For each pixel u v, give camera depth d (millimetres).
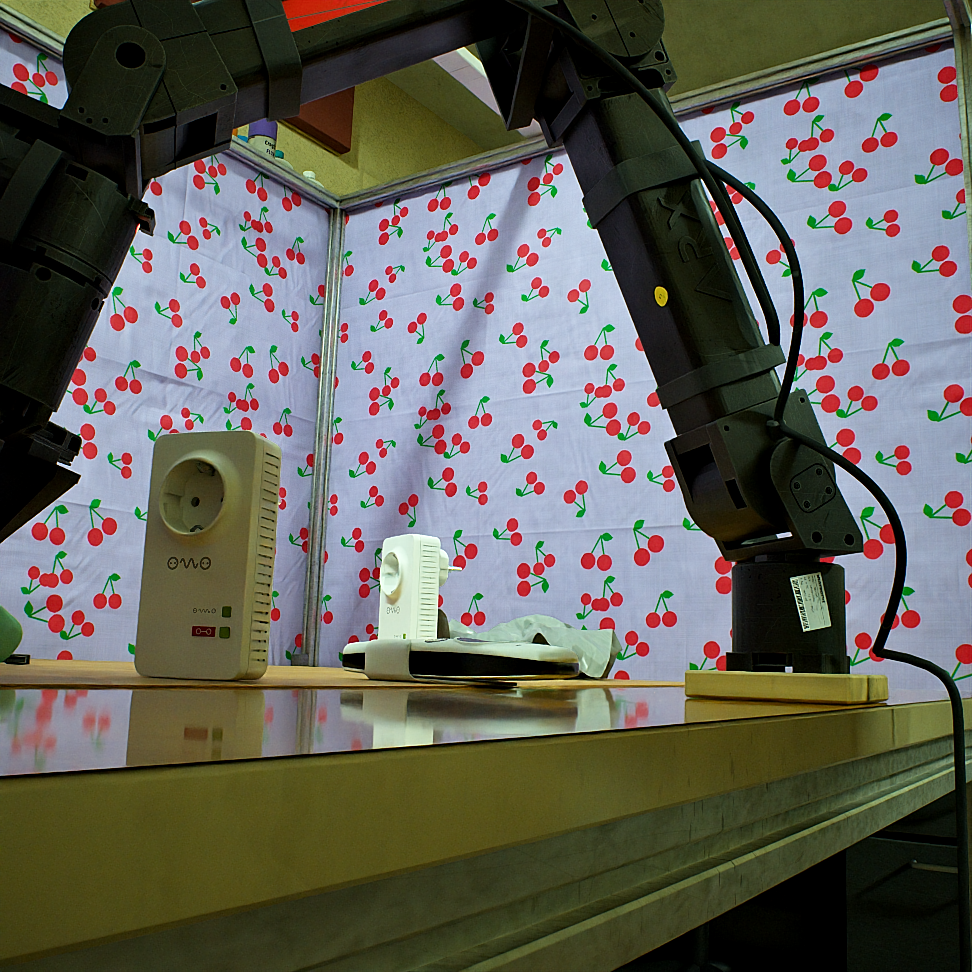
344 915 180
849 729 437
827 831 434
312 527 1503
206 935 154
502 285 1400
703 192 548
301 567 1487
